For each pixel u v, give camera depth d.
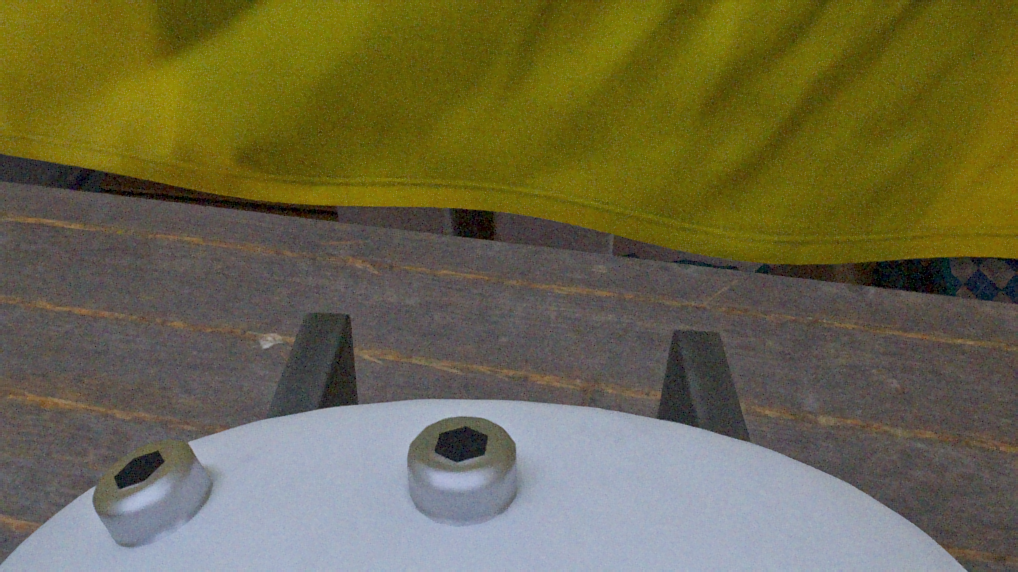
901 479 0.196
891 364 0.217
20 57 0.243
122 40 0.228
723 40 0.191
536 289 0.236
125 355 0.225
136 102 0.244
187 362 0.223
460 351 0.223
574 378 0.217
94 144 0.265
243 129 0.242
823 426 0.206
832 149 0.208
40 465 0.204
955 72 0.192
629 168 0.229
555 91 0.219
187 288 0.240
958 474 0.196
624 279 0.238
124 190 0.650
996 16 0.182
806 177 0.216
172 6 0.215
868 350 0.220
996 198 0.224
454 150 0.241
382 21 0.211
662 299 0.233
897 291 0.233
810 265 0.920
